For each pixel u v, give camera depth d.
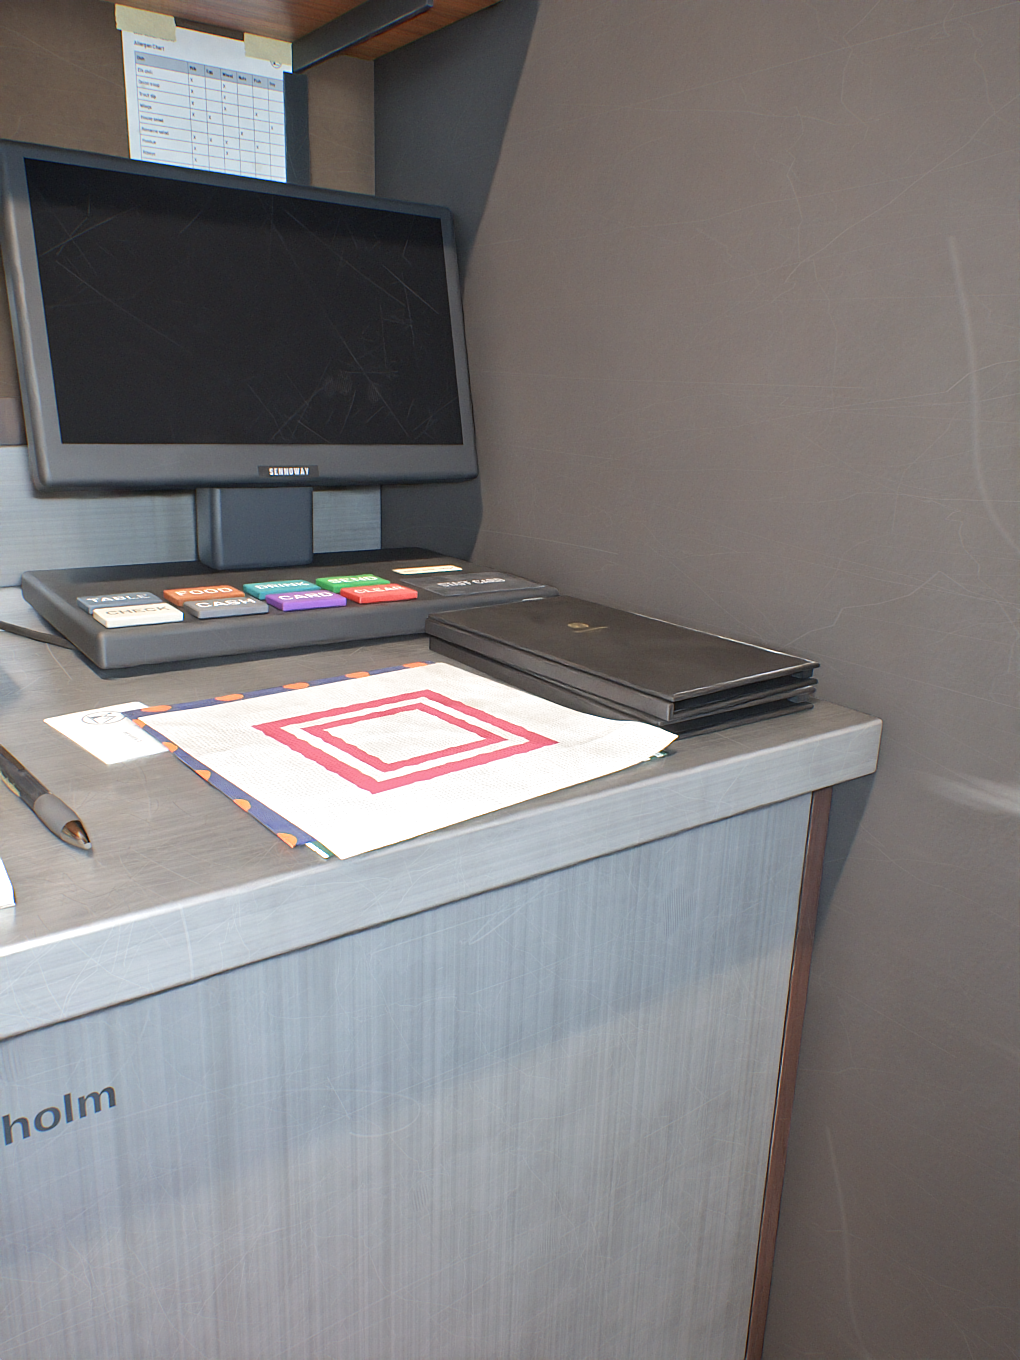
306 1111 0.473
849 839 0.655
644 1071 0.612
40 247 0.702
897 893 0.631
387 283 0.851
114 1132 0.419
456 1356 0.577
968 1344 0.635
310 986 0.458
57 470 0.710
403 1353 0.551
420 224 0.868
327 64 0.962
